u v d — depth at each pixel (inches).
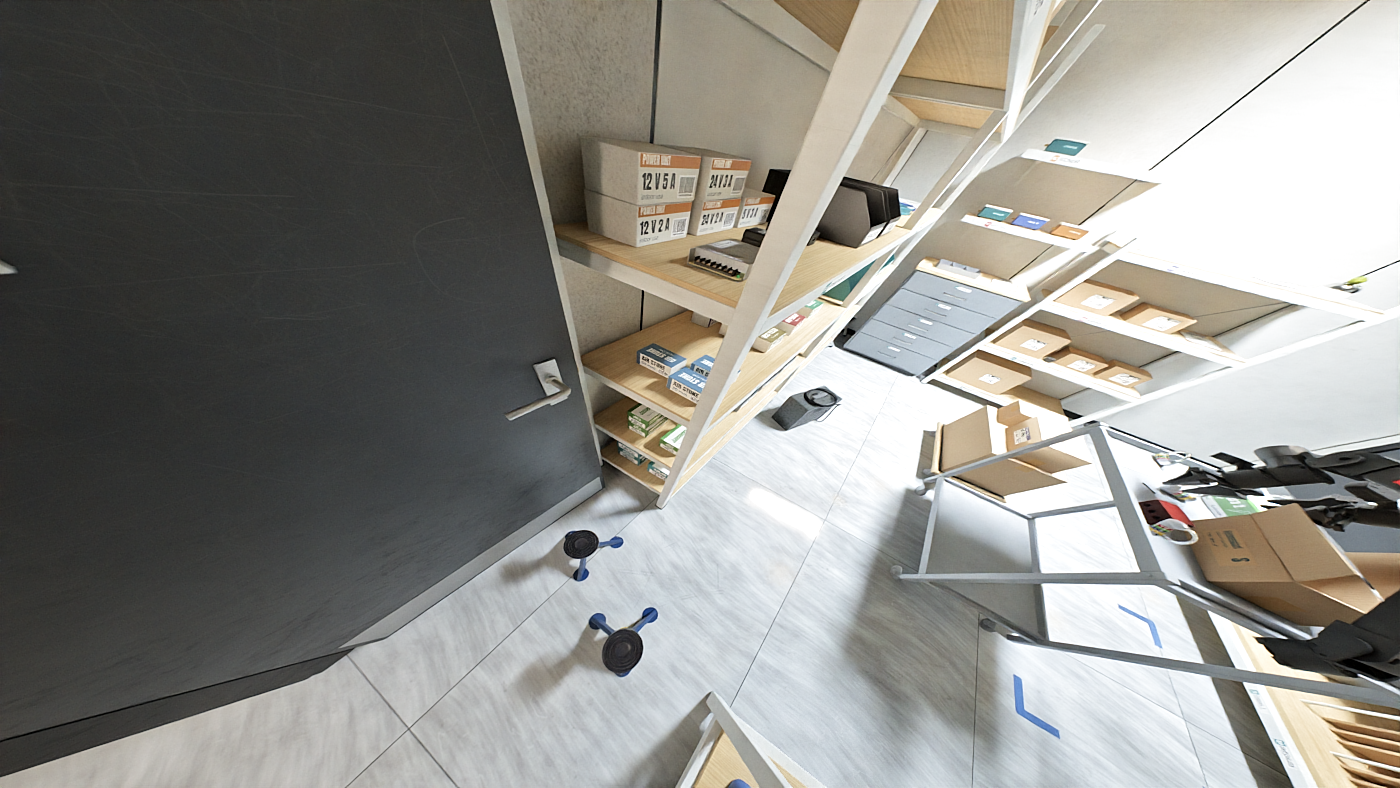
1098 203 66.45
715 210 22.83
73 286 7.53
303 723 31.65
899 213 34.96
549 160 17.85
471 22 8.75
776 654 41.96
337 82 7.99
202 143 7.35
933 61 25.57
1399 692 21.71
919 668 43.33
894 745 37.25
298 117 7.97
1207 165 57.08
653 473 53.29
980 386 92.41
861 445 74.35
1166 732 42.37
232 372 10.62
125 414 9.63
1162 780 38.71
